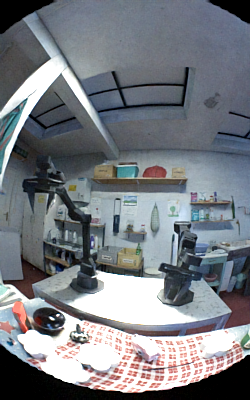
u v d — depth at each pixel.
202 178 2.116
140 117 1.673
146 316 0.341
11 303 0.185
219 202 1.790
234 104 1.213
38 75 0.470
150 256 1.973
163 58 0.704
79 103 1.114
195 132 1.759
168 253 1.927
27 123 1.639
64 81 0.787
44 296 0.370
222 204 1.919
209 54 0.502
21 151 1.877
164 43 0.530
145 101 1.647
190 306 0.372
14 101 0.389
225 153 2.118
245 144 1.838
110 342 0.188
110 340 0.199
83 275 0.565
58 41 0.399
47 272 1.641
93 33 0.418
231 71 0.571
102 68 0.850
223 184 1.999
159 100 1.594
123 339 0.210
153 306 0.416
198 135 1.816
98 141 1.903
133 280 0.712
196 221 1.846
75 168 2.717
